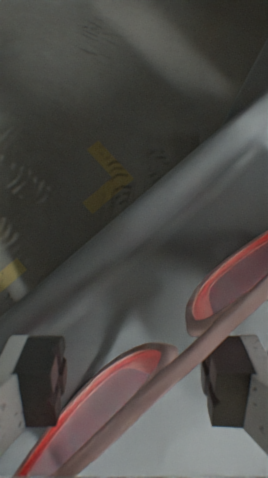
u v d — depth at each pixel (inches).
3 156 41.68
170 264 5.86
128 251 5.43
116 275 5.78
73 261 5.05
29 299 4.95
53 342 3.82
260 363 3.48
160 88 43.24
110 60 43.93
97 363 5.58
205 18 44.99
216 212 6.02
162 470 5.31
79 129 42.28
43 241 39.85
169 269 5.85
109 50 44.18
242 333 5.66
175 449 5.36
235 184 6.11
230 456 5.34
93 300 5.73
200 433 5.40
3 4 45.38
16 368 3.46
